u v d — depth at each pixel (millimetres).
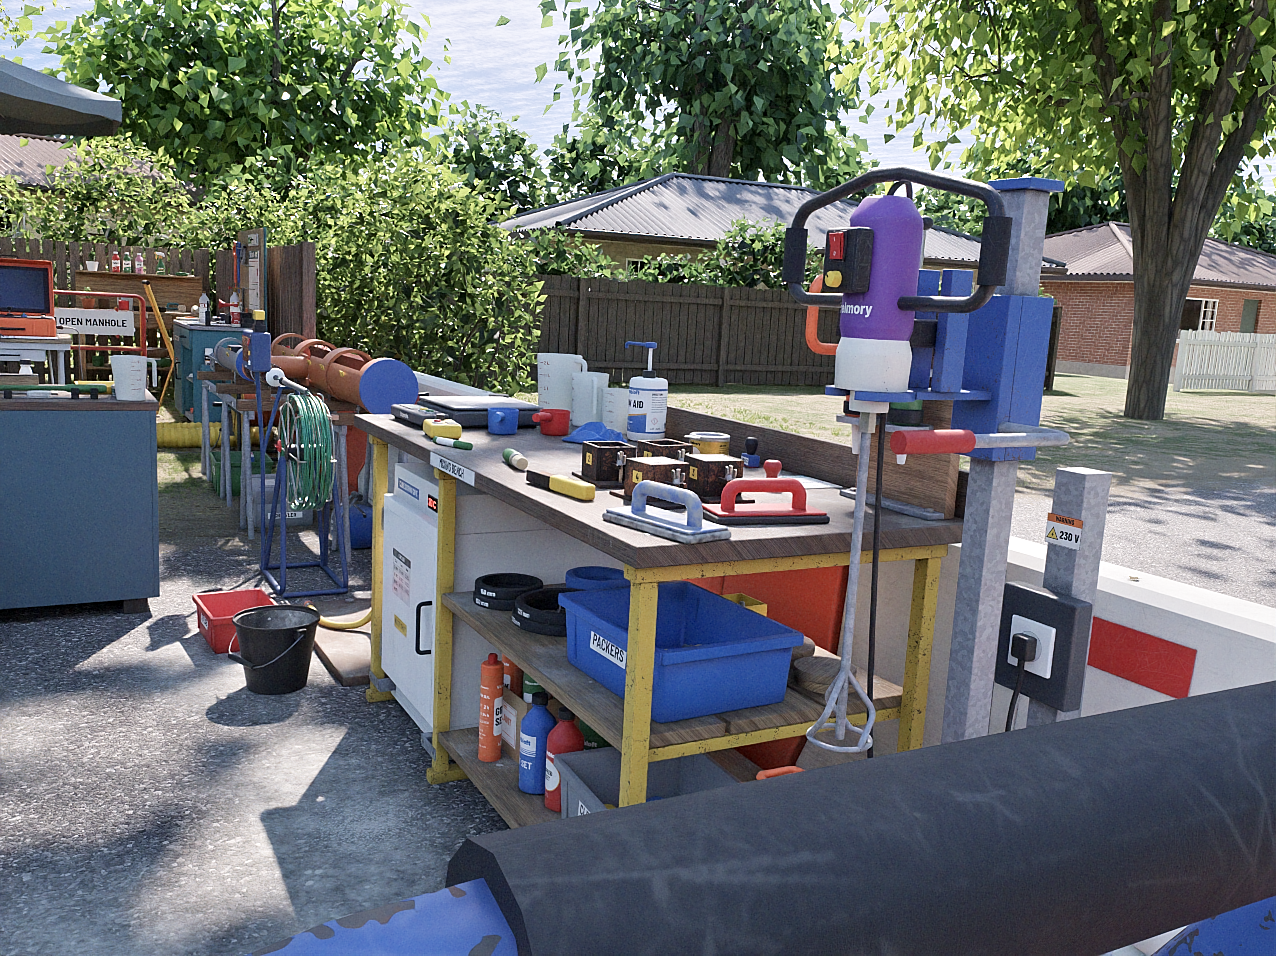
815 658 2206
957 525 1991
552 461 2485
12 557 3761
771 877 127
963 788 148
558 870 120
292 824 2506
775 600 2829
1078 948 150
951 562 2298
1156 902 154
